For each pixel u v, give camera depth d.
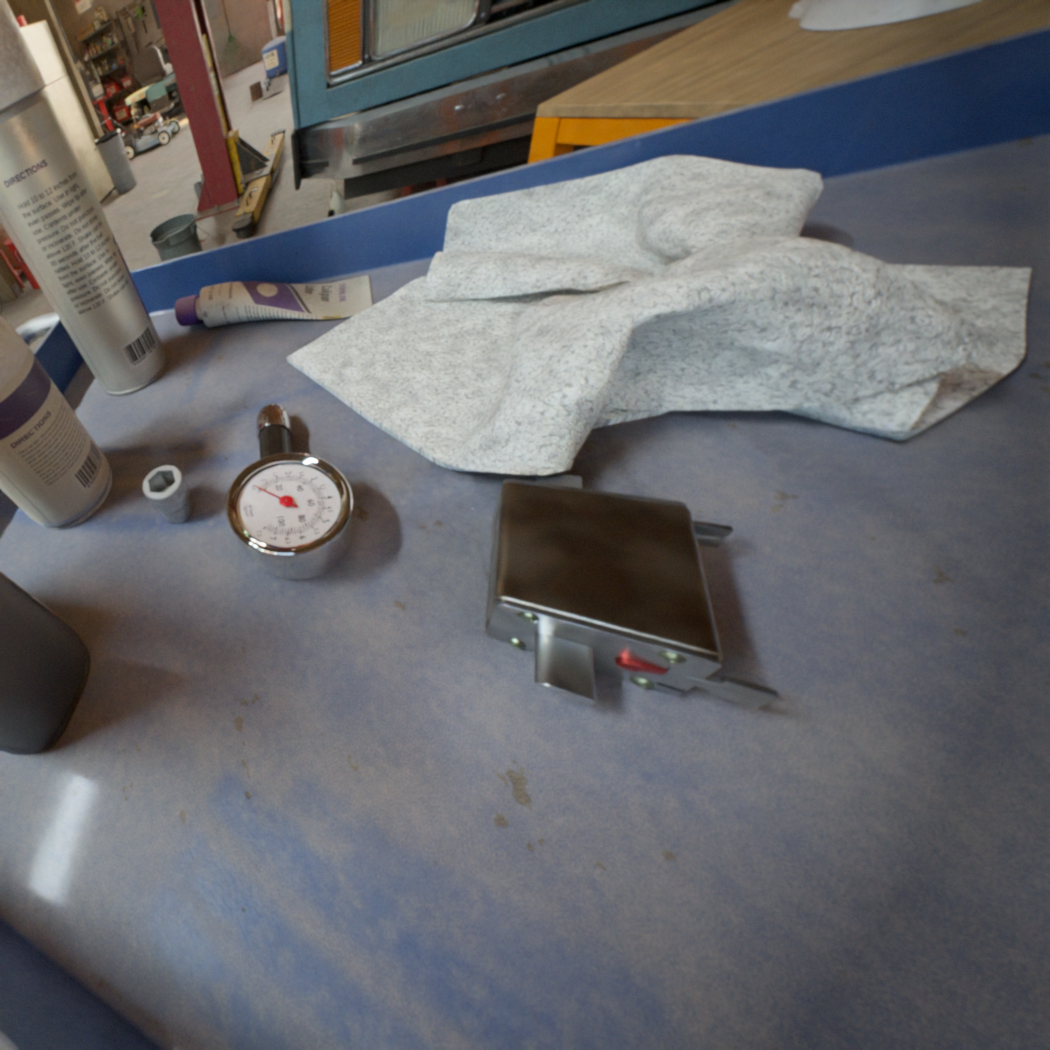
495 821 0.120
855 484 0.139
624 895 0.104
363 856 0.125
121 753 0.169
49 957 0.135
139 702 0.179
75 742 0.178
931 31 0.399
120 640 0.202
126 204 4.327
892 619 0.117
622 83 0.561
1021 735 0.098
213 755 0.156
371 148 1.129
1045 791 0.093
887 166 0.214
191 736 0.163
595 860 0.109
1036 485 0.123
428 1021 0.103
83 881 0.146
